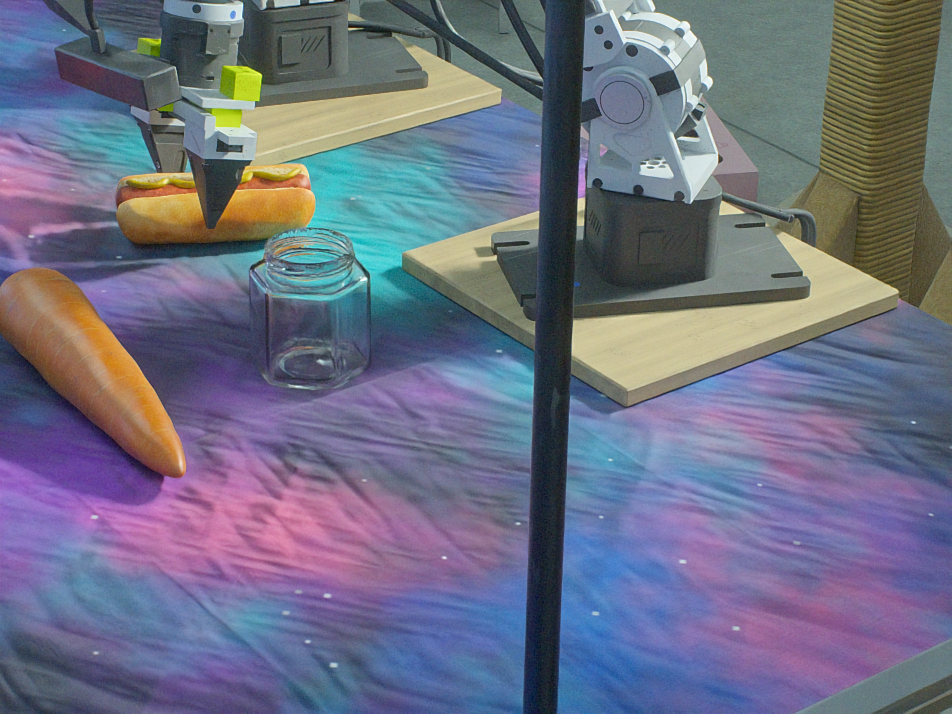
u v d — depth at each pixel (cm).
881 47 320.5
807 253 183.6
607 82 170.3
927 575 147.8
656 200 173.4
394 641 140.6
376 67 212.7
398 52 215.9
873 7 319.3
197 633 141.0
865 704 139.2
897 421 164.4
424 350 172.0
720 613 143.8
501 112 210.7
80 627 141.3
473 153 202.8
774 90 439.8
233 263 183.7
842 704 137.8
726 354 169.4
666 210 173.5
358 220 190.9
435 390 167.0
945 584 146.9
